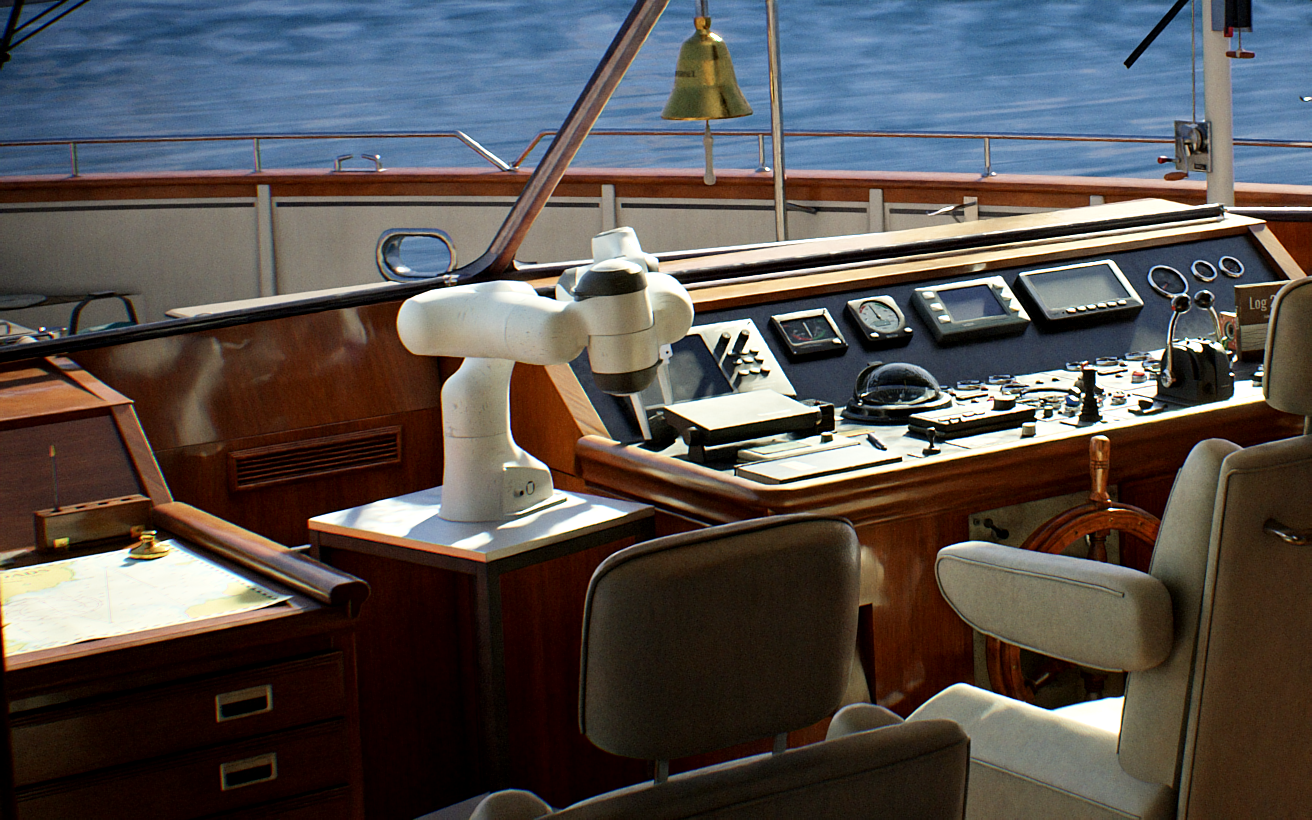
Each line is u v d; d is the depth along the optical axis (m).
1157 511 5.054
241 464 5.275
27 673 3.883
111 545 4.564
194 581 4.307
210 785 4.041
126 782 3.968
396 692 5.497
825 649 2.453
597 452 4.991
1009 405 5.155
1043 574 3.821
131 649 3.970
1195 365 5.282
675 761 4.914
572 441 5.104
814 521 2.475
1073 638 3.778
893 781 2.522
